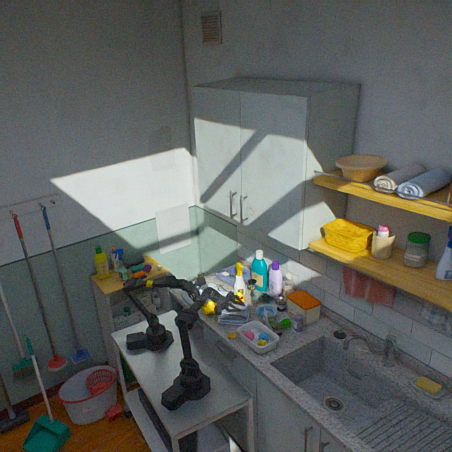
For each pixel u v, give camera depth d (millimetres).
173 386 2324
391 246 1911
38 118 2685
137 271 3216
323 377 2469
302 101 1833
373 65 1859
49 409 3051
